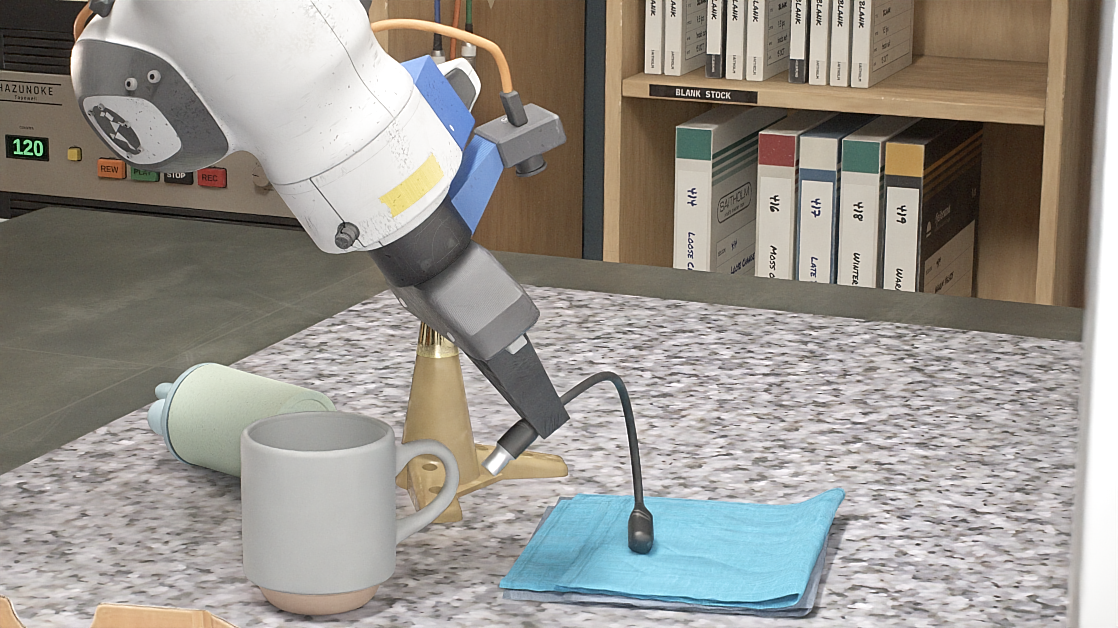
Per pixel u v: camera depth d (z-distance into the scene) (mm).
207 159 1335
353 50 1286
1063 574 1460
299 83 1274
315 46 1272
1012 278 3061
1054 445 1699
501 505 1570
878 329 1988
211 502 1571
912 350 1928
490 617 1387
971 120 2716
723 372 1865
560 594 1415
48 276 2138
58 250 2231
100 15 1325
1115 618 274
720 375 1857
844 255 2821
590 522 1517
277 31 1263
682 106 3046
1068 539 1518
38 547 1490
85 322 1993
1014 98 2744
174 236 2288
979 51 3016
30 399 1788
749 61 2839
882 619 1389
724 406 1781
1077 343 1952
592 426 1732
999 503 1581
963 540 1515
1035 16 2984
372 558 1378
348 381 1834
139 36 1308
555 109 3128
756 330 1982
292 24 1265
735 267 2969
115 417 1747
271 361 1884
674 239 2888
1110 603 274
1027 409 1780
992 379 1853
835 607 1406
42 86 2847
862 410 1774
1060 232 2727
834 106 2765
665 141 3001
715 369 1873
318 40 1272
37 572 1449
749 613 1392
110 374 1851
